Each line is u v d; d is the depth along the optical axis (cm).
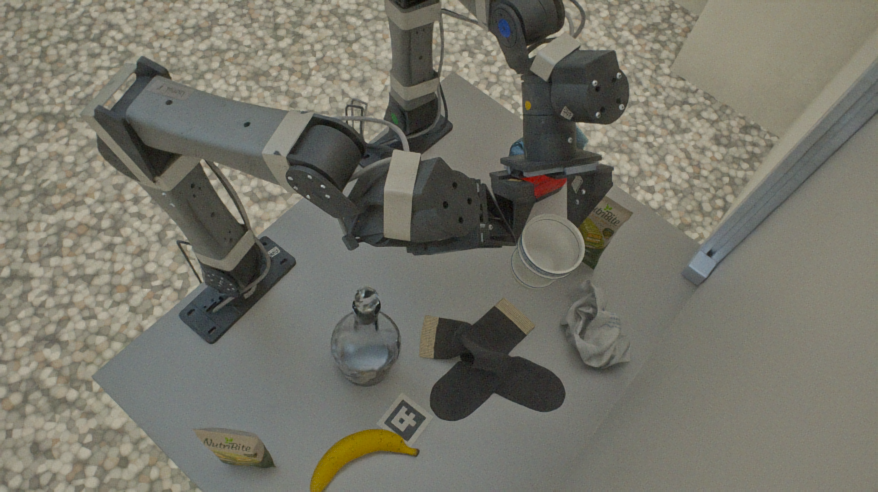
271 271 105.0
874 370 28.3
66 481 157.3
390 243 63.4
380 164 59.9
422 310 105.2
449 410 97.8
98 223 190.2
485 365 97.5
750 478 32.1
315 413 96.1
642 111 229.1
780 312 49.9
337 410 96.5
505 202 79.8
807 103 213.3
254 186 200.7
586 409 99.9
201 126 61.2
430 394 98.8
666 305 109.6
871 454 23.7
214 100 62.9
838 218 54.8
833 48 195.9
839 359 32.7
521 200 73.4
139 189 196.7
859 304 35.8
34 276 180.9
